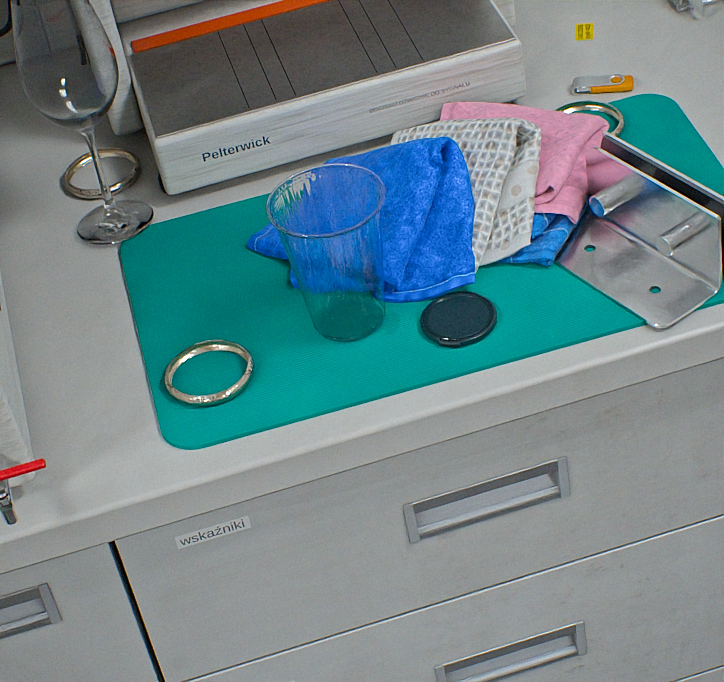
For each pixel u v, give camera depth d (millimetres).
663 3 1712
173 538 1384
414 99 1571
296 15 1650
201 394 1377
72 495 1320
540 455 1435
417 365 1365
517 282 1422
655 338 1354
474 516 1460
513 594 1533
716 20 1675
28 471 1249
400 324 1405
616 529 1516
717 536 1557
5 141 1701
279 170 1596
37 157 1671
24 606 1404
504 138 1449
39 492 1327
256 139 1553
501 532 1480
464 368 1355
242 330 1428
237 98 1558
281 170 1596
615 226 1449
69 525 1305
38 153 1676
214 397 1358
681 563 1567
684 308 1364
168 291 1481
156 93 1584
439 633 1539
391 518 1434
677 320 1358
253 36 1633
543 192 1445
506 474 1436
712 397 1446
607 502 1491
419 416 1332
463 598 1519
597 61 1653
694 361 1371
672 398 1434
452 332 1379
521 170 1448
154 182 1612
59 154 1670
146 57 1634
